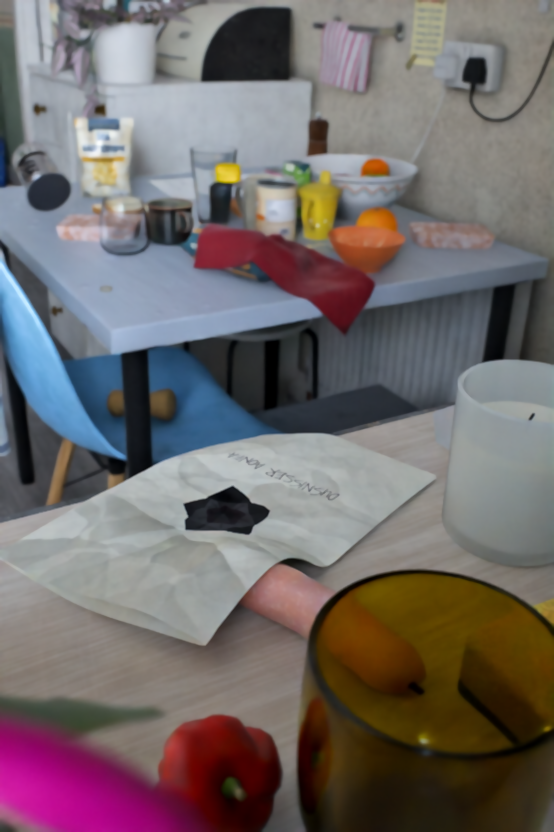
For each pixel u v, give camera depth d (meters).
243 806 0.260
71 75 2.150
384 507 0.448
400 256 1.474
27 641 0.354
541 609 0.335
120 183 1.781
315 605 0.347
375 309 2.027
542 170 1.615
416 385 1.952
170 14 1.987
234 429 1.491
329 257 1.453
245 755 0.263
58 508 0.445
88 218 1.538
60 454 1.651
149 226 1.483
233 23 2.037
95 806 0.062
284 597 0.355
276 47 2.120
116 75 1.971
